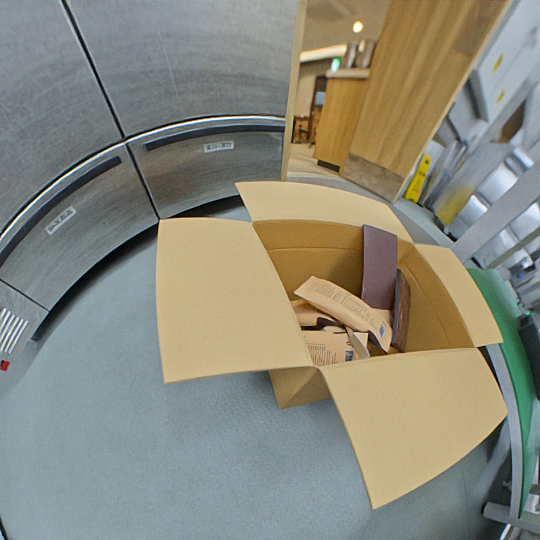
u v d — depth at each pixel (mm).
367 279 229
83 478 379
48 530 368
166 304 113
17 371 396
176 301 116
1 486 369
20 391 391
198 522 376
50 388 390
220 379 389
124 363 392
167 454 382
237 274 139
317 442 384
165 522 376
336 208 151
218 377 389
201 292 124
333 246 216
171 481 380
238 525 376
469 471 379
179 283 119
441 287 171
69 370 392
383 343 247
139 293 401
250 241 153
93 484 378
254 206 150
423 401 132
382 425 128
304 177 455
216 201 426
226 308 130
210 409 386
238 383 389
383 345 247
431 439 120
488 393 127
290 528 376
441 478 379
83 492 377
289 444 384
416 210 474
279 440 384
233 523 376
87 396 388
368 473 118
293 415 386
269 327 141
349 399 137
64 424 385
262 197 144
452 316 181
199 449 383
